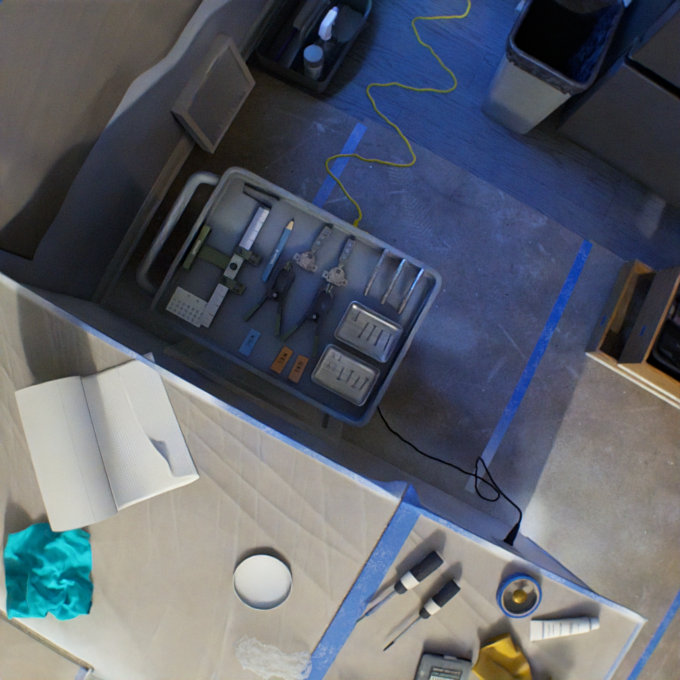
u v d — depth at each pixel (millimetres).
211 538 1319
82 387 1267
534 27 2097
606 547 2219
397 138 2282
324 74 2289
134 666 1305
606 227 2270
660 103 1679
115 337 1626
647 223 2271
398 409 2242
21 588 1274
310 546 1318
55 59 1233
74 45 1268
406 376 2246
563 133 2171
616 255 2265
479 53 2298
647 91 1664
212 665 1306
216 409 1330
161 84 1802
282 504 1322
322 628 1310
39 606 1247
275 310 1545
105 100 1533
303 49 2212
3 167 1253
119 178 1887
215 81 2064
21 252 1525
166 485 1323
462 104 2289
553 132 2285
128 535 1319
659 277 2120
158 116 1909
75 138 1497
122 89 1590
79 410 1233
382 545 1318
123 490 1292
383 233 2267
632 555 2217
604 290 2260
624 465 2232
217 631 1310
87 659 1306
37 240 1584
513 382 2245
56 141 1420
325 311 1522
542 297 2258
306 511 1322
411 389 2245
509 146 2282
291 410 1949
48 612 1310
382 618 1311
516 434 2238
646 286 2248
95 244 1973
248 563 1315
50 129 1367
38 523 1317
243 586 1313
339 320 1544
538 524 2224
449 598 1287
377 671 1306
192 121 2037
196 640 1308
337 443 1867
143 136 1887
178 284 1547
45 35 1153
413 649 1308
